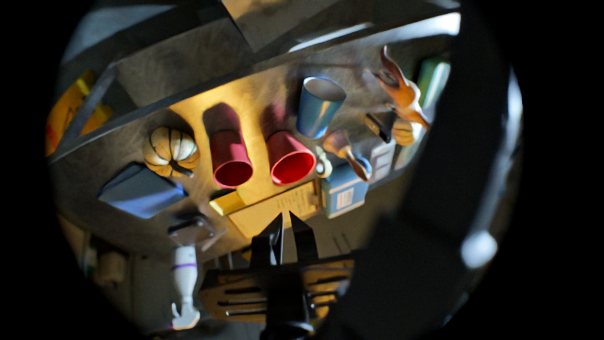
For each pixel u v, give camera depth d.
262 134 0.501
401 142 0.618
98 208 0.471
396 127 0.596
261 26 0.444
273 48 1.069
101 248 1.879
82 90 0.916
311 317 0.171
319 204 0.844
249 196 0.646
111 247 1.908
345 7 1.044
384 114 0.610
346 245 1.899
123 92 1.116
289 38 1.062
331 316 0.060
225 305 0.167
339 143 0.569
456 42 0.051
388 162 0.787
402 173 0.936
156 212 0.535
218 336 1.966
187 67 0.984
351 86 0.497
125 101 1.152
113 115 1.175
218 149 0.416
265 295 0.162
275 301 0.151
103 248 1.889
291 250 1.966
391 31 0.432
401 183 2.205
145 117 0.375
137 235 0.589
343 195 0.725
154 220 0.571
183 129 0.420
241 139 0.457
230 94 0.406
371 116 0.566
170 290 1.876
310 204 0.805
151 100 1.021
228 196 0.603
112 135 0.371
